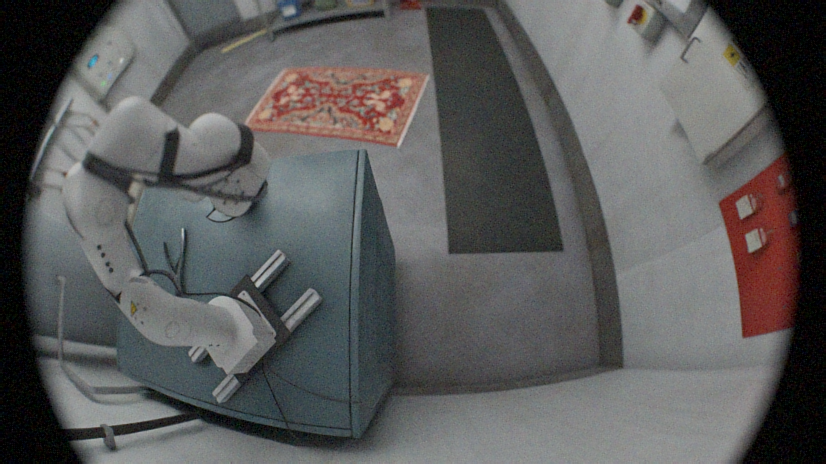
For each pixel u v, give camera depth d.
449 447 0.567
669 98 0.628
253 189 0.391
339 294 0.583
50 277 0.362
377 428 0.726
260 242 0.623
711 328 0.606
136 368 0.524
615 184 1.277
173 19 1.893
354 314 0.570
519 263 1.612
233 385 0.497
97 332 0.619
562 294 1.547
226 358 0.438
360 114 1.970
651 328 0.991
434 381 1.438
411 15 2.481
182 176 0.228
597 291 1.509
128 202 0.204
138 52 1.585
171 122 0.215
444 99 1.998
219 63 2.463
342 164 0.676
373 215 0.801
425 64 2.153
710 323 0.616
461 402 1.038
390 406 1.008
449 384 1.431
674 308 0.844
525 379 1.405
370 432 0.687
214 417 0.597
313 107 2.024
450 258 1.634
